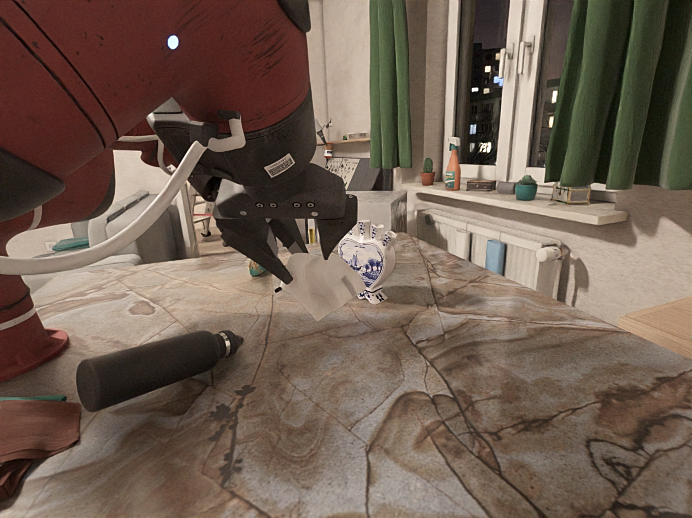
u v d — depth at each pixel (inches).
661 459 16.57
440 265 44.08
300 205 11.91
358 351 26.38
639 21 33.18
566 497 15.02
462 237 67.30
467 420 19.40
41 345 27.69
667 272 42.60
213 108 7.32
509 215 64.61
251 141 8.29
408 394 21.62
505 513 14.48
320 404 21.10
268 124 8.03
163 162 19.08
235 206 12.14
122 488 16.31
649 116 37.63
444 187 78.95
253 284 40.54
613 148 36.84
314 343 27.72
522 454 17.16
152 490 16.15
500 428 18.76
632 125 35.79
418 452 17.52
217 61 6.13
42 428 19.13
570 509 14.53
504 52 63.81
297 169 9.84
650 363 23.52
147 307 35.65
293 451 17.90
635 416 19.16
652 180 38.23
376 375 23.53
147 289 40.44
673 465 16.25
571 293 55.02
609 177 37.51
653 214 43.13
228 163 9.11
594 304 51.77
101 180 28.06
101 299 38.17
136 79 4.93
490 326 29.10
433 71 83.00
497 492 15.36
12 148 4.21
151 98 5.44
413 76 87.37
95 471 17.26
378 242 32.41
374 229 32.41
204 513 15.02
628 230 46.04
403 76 78.53
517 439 18.03
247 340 28.60
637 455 16.83
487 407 20.28
